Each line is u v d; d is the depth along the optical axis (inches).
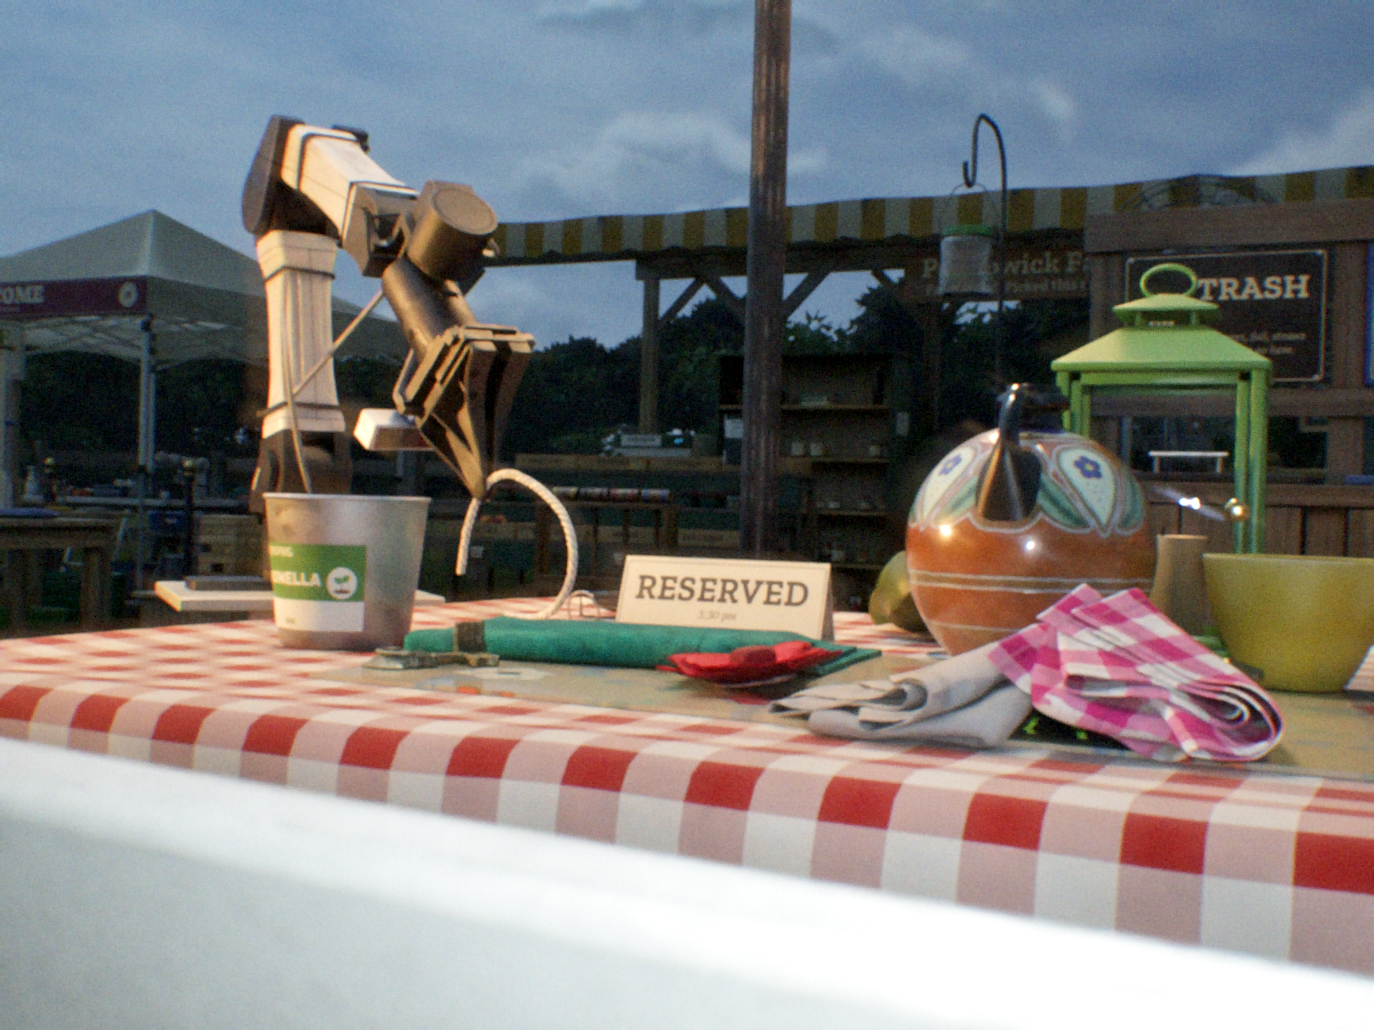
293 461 56.58
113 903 9.69
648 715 26.99
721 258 423.78
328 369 58.09
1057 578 31.64
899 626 45.01
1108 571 31.85
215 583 56.25
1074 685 23.98
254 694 27.76
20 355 310.25
